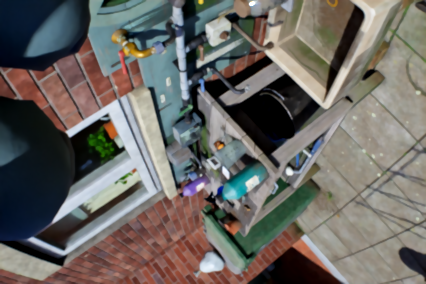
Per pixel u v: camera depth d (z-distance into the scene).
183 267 3.655
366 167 2.211
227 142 1.618
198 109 1.704
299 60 1.566
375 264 2.797
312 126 1.493
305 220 3.637
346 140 2.248
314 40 1.561
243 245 2.641
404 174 1.907
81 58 0.995
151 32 1.090
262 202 1.711
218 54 1.460
